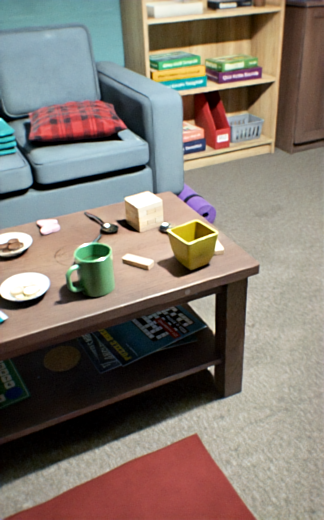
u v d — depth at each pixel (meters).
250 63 2.852
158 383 1.345
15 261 1.294
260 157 3.083
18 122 2.368
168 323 1.524
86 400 1.293
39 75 2.335
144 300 1.140
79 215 1.502
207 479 1.242
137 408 1.449
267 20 2.839
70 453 1.328
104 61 2.651
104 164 2.055
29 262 1.287
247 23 2.961
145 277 1.210
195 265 1.214
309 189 2.666
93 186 2.112
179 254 1.217
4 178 1.908
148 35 2.749
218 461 1.292
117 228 1.409
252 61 2.853
